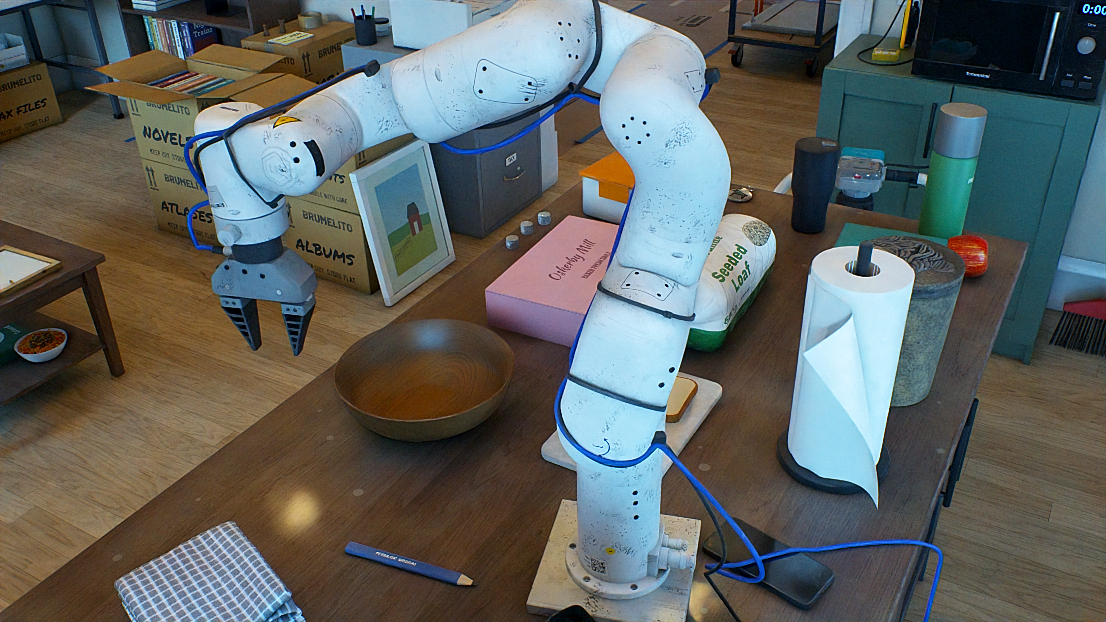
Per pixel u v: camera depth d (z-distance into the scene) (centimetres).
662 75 81.4
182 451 282.5
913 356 137.9
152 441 286.8
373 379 147.8
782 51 601.4
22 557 247.6
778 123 496.4
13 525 257.7
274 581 106.6
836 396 113.1
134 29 479.1
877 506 123.4
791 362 153.7
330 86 101.2
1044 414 287.9
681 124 80.3
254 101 348.6
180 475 273.4
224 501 129.1
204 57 397.7
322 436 140.4
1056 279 332.7
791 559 116.7
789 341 158.8
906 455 133.9
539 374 152.4
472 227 392.8
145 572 109.4
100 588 116.5
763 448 135.9
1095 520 250.0
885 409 124.6
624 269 91.0
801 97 529.0
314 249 362.8
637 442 92.2
